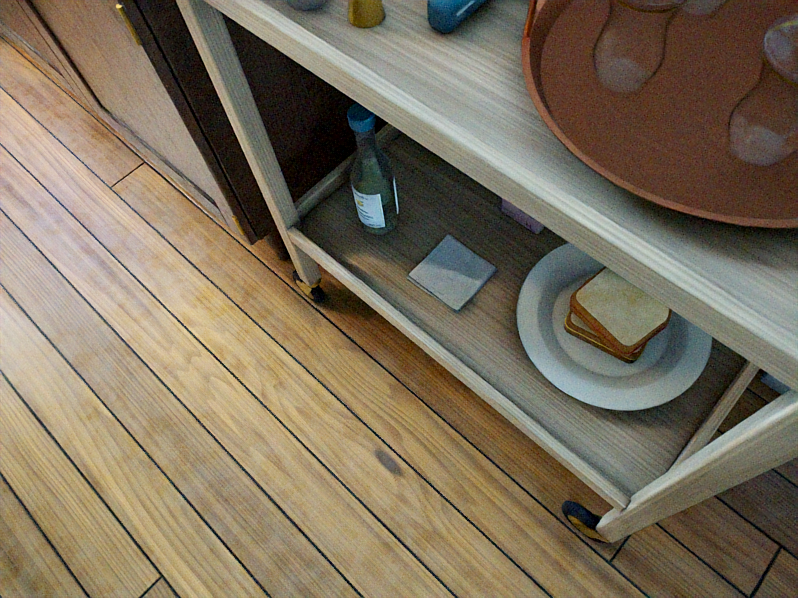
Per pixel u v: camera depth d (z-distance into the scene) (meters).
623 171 0.436
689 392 0.806
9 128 1.479
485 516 0.993
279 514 1.014
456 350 0.855
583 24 0.511
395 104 0.449
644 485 0.754
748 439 0.427
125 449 1.083
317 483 1.034
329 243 0.953
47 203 1.361
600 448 0.779
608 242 0.383
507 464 1.029
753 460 0.441
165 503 1.034
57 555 1.007
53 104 1.510
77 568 0.994
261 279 1.233
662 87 0.472
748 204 0.416
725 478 0.490
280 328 1.178
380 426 1.074
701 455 0.519
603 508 0.987
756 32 0.493
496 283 0.901
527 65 0.468
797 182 0.422
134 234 1.306
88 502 1.043
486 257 0.923
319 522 1.004
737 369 0.817
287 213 0.911
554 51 0.498
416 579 0.955
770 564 0.938
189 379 1.139
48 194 1.373
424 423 1.072
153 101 0.893
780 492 0.983
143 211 1.334
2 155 1.438
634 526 0.738
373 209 0.890
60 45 1.081
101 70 0.994
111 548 1.005
